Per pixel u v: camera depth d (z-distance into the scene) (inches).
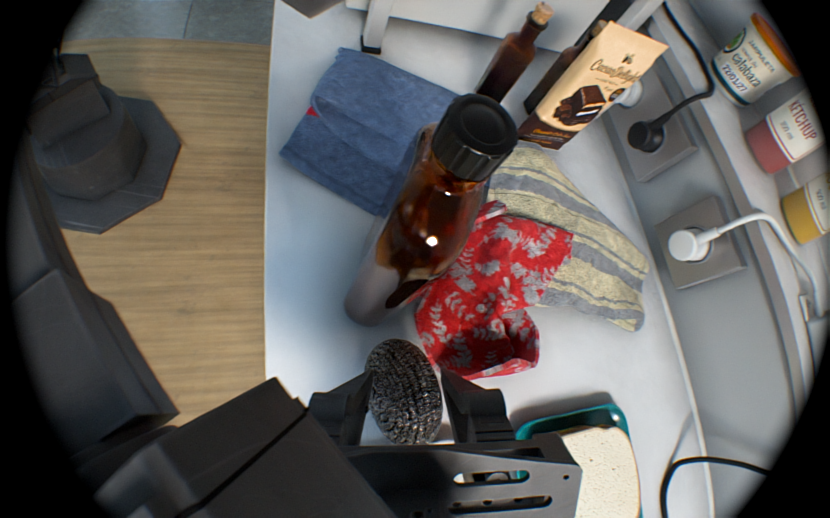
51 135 12.90
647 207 17.77
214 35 55.33
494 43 20.07
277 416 2.36
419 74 17.22
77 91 12.48
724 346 14.04
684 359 15.82
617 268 15.88
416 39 18.12
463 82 17.98
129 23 51.19
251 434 2.05
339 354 11.51
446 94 15.62
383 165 13.79
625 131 18.09
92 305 2.71
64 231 15.05
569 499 5.77
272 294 11.53
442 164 5.77
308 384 10.90
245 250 17.63
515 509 5.76
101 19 49.78
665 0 17.02
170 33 52.90
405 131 13.88
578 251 14.32
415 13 17.31
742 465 11.89
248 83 21.14
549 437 6.48
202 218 17.50
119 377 2.36
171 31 53.09
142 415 2.33
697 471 14.07
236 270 17.16
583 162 18.65
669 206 16.59
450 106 5.43
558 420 12.60
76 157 13.48
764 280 12.53
